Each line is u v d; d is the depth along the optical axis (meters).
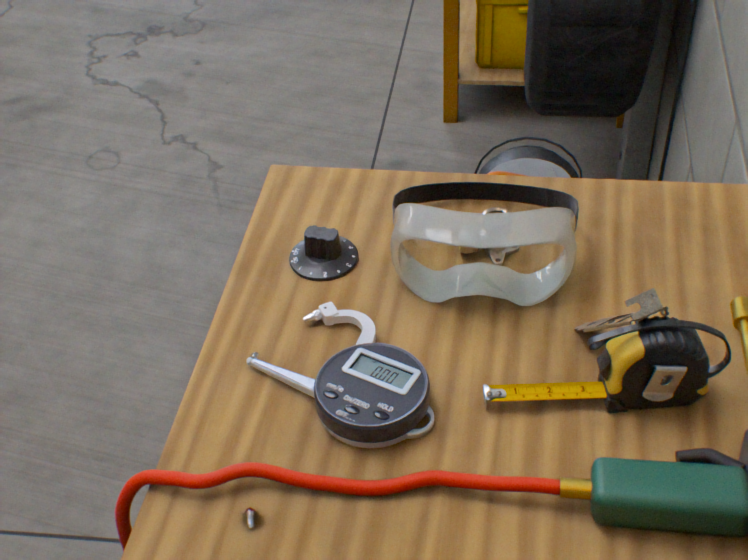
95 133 2.539
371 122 2.526
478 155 2.399
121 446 1.791
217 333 0.843
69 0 3.075
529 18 1.648
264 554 0.684
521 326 0.833
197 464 0.743
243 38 2.870
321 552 0.683
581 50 1.626
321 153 2.435
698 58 1.577
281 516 0.706
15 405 1.876
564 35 1.607
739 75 1.266
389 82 2.662
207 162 2.427
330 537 0.691
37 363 1.953
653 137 2.050
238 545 0.690
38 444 1.804
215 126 2.542
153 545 0.694
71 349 1.976
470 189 0.955
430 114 2.540
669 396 0.746
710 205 0.939
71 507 1.701
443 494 0.713
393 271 0.892
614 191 0.962
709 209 0.935
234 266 0.906
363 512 0.705
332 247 0.885
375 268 0.896
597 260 0.890
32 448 1.798
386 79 2.674
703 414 0.757
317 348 0.825
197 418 0.775
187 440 0.760
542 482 0.692
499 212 0.890
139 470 1.749
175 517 0.710
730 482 0.669
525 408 0.768
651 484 0.672
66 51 2.849
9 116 2.610
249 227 0.947
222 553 0.686
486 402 0.758
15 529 1.675
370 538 0.689
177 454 0.751
